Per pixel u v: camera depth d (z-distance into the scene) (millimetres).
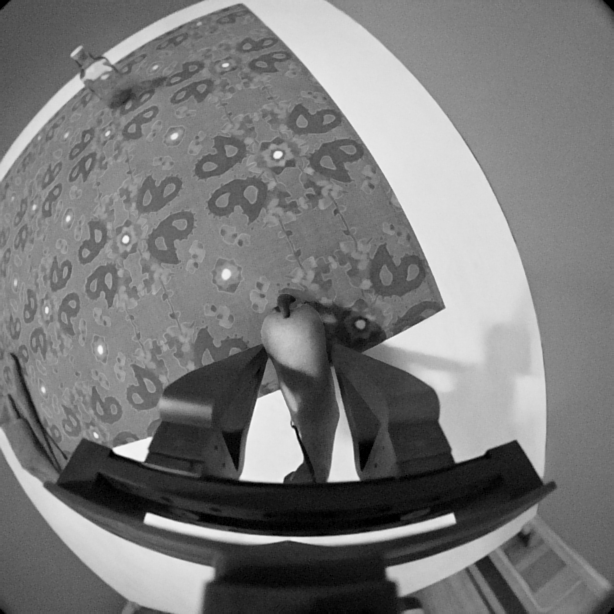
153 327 188
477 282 190
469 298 191
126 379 190
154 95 177
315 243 187
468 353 193
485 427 196
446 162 185
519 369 194
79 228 183
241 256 187
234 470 83
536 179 129
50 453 182
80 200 182
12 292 184
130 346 189
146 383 190
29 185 178
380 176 185
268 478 196
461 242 189
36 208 180
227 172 183
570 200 105
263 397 192
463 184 186
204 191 184
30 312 186
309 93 180
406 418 67
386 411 68
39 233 182
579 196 95
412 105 182
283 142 183
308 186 185
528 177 136
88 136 178
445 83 153
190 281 187
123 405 191
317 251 187
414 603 648
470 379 194
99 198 182
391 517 60
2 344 187
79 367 189
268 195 185
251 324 189
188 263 186
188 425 66
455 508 59
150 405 191
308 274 188
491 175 178
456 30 93
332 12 173
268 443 194
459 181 186
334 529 57
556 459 177
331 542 201
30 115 159
